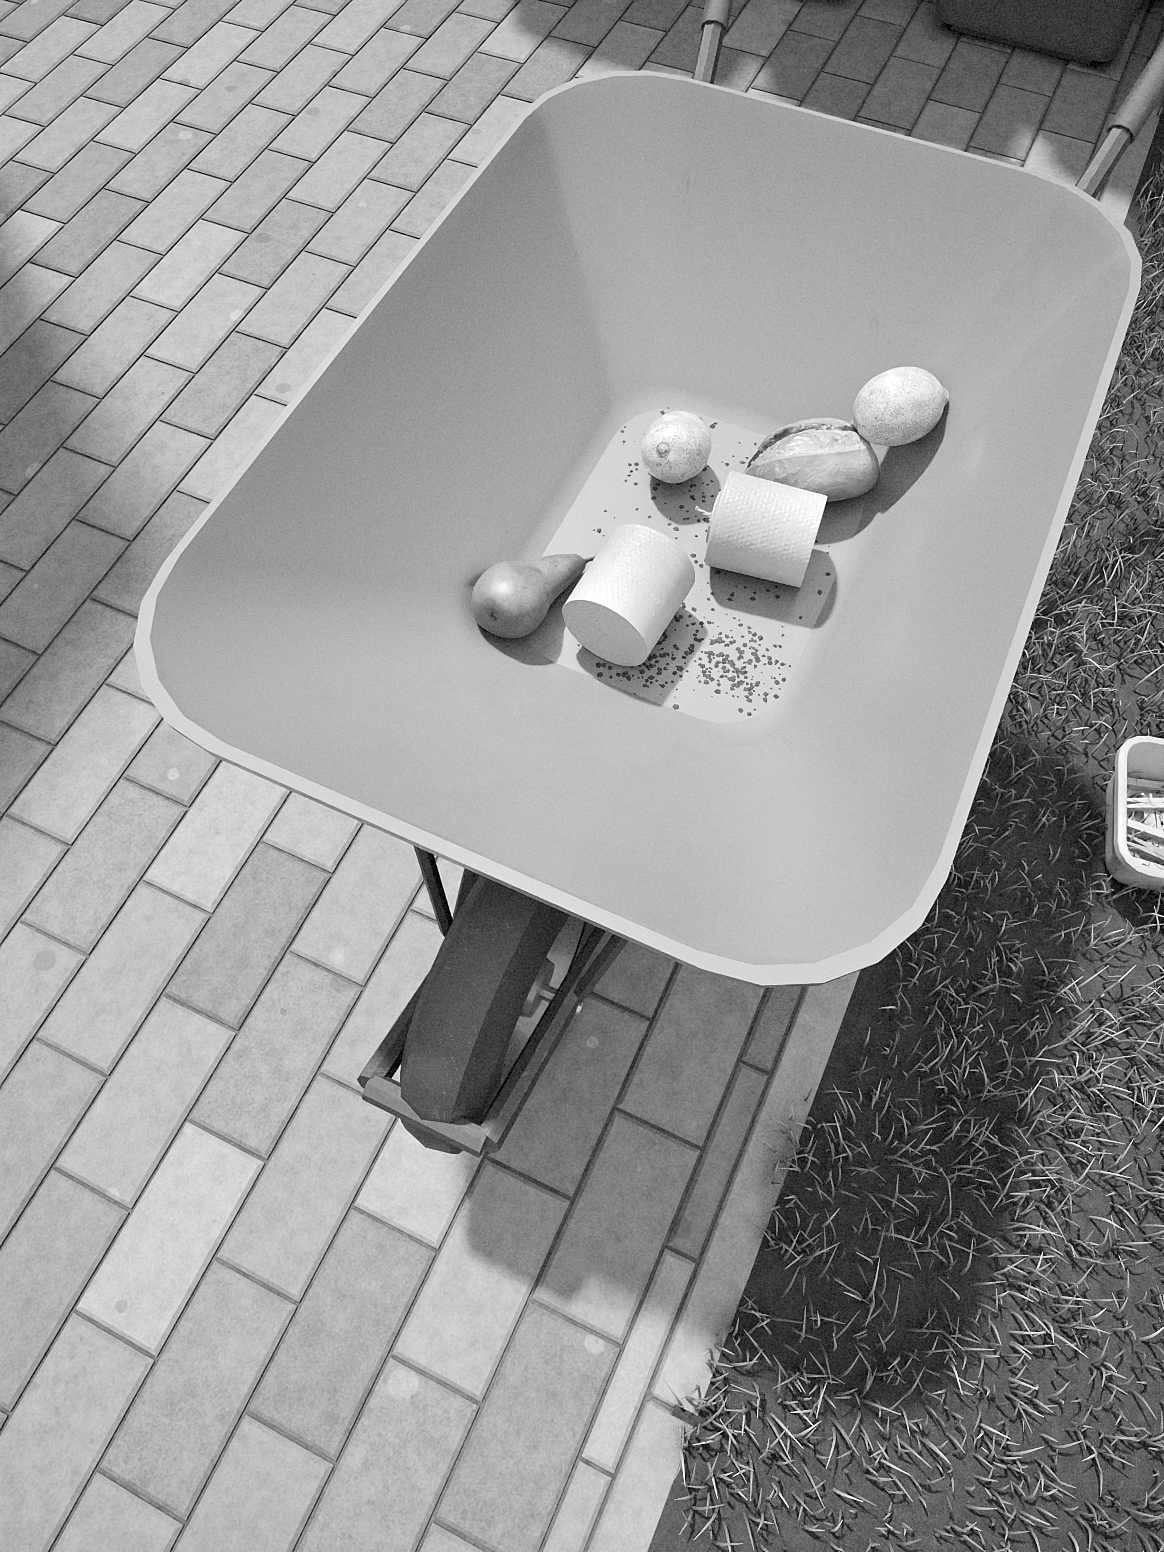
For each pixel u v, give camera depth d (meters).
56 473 1.593
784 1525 1.005
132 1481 1.025
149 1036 1.218
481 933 0.888
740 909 0.701
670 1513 1.011
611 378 1.165
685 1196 1.142
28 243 1.825
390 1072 0.953
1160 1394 1.048
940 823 0.683
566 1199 1.139
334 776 0.715
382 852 1.316
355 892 1.293
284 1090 1.190
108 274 1.786
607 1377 1.064
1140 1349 1.066
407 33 2.095
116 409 1.649
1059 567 1.496
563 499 1.121
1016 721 1.364
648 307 1.142
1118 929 1.262
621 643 0.994
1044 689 1.408
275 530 0.838
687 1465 1.028
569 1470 1.029
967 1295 1.091
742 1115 1.173
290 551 0.853
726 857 0.767
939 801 0.698
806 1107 1.176
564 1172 1.149
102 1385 1.062
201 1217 1.132
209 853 1.317
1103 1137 1.158
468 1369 1.066
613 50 2.054
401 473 0.938
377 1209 1.134
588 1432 1.046
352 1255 1.114
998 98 1.975
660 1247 1.117
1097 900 1.278
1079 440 0.814
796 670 1.030
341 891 1.294
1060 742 1.338
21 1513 1.014
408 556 0.960
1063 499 0.789
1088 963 1.244
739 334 1.131
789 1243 1.115
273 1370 1.068
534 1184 1.146
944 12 2.031
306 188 1.879
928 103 1.972
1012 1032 1.210
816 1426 1.011
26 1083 1.195
